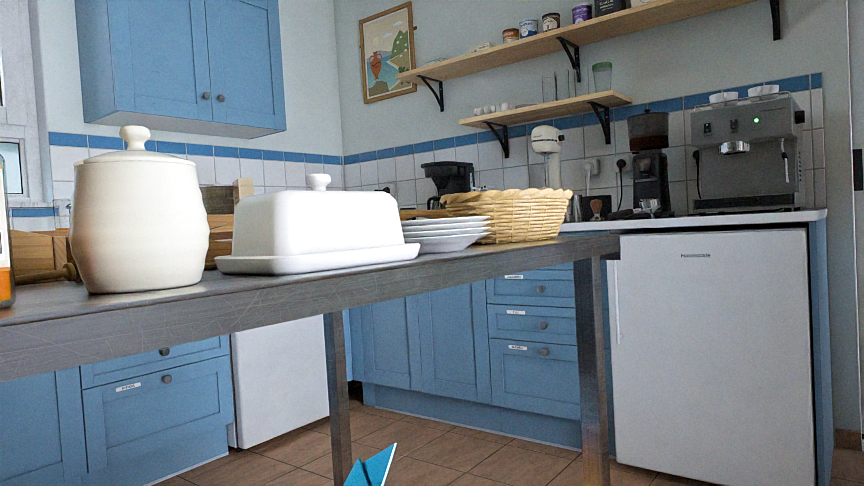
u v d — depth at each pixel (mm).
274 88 2843
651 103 2442
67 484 1901
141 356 2052
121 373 1988
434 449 2306
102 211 350
